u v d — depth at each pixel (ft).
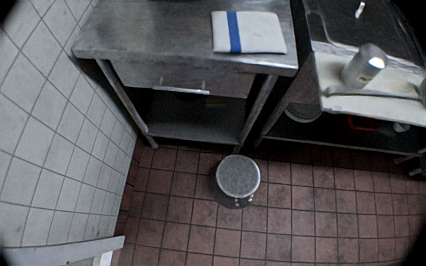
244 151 4.499
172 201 4.077
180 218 3.959
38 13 1.392
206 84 2.062
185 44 1.736
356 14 1.994
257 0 1.998
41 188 1.704
